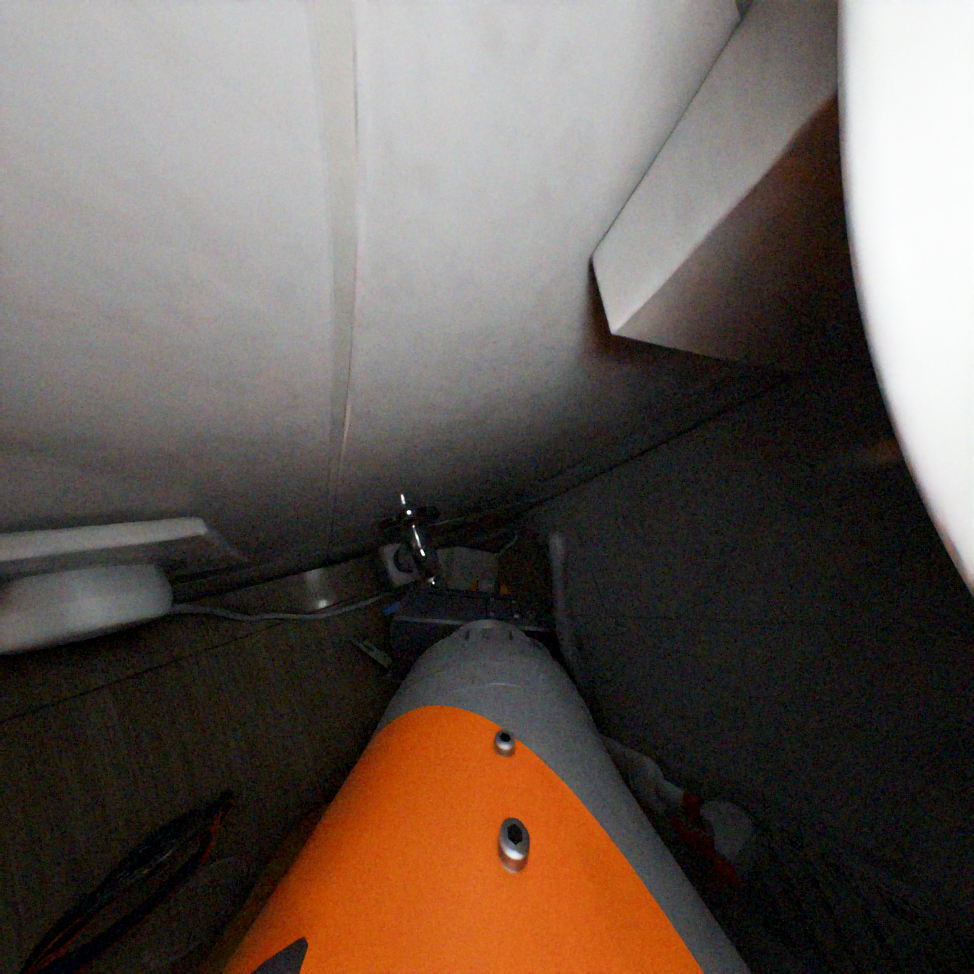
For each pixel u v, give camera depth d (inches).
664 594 16.87
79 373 2.48
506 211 2.20
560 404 5.60
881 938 15.08
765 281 2.94
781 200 2.16
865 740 12.84
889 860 13.84
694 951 2.27
